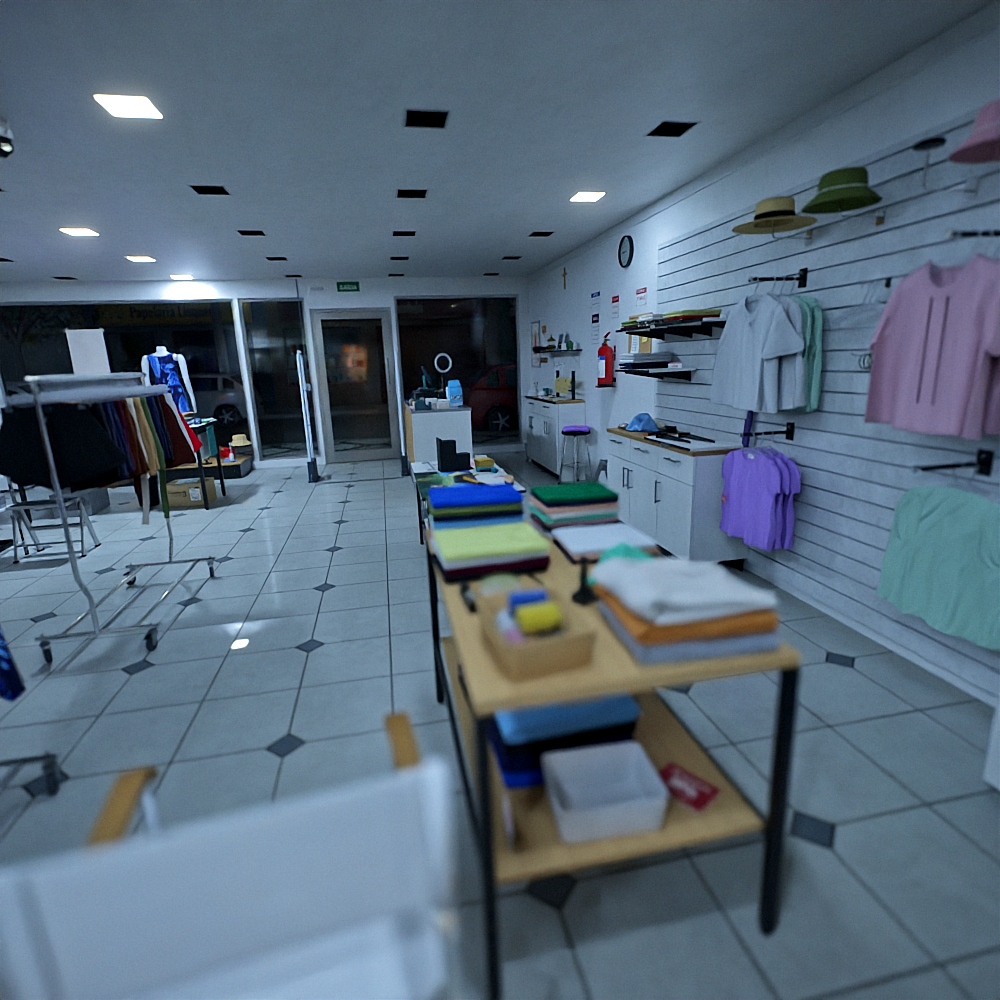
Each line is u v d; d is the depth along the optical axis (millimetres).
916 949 1342
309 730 2235
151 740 2210
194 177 3526
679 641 1179
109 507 6110
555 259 6949
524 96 2604
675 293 4265
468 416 5771
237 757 2095
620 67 2374
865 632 2805
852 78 2548
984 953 1329
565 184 3952
